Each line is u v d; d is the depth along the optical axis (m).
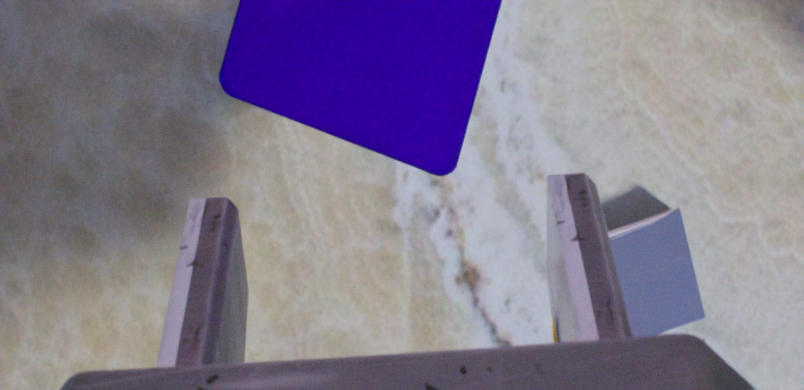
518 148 0.351
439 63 0.351
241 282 0.259
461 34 0.351
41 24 0.353
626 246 0.339
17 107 0.352
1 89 0.353
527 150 0.351
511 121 0.351
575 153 0.351
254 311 0.351
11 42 0.353
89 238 0.351
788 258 0.350
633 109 0.351
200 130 0.352
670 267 0.338
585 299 0.226
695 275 0.338
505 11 0.352
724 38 0.351
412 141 0.351
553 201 0.251
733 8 0.352
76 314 0.351
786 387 0.349
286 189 0.351
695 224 0.350
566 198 0.252
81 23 0.353
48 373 0.351
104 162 0.352
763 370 0.349
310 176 0.351
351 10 0.351
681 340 0.198
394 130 0.351
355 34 0.351
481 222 0.351
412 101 0.351
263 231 0.351
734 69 0.351
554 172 0.351
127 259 0.351
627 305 0.338
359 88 0.351
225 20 0.353
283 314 0.351
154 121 0.352
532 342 0.350
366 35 0.351
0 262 0.351
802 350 0.349
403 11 0.351
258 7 0.352
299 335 0.350
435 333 0.350
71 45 0.353
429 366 0.197
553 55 0.352
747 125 0.351
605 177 0.351
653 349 0.197
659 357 0.196
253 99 0.351
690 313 0.338
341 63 0.351
